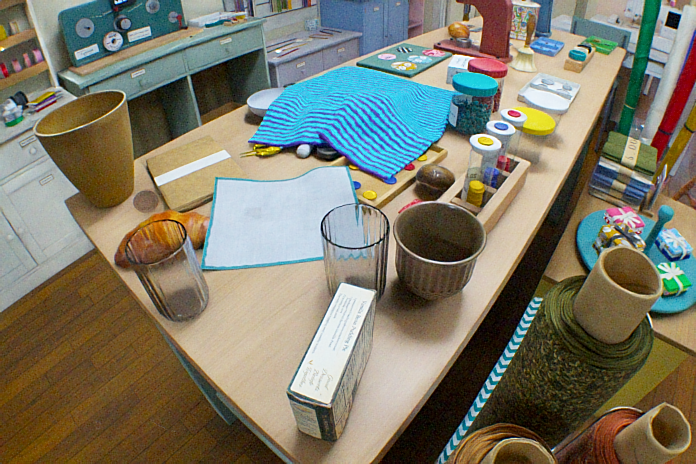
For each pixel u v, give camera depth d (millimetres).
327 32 2731
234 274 460
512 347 820
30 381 1225
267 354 377
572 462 238
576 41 1310
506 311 1468
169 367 1315
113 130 490
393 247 487
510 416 233
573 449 247
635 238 867
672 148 1220
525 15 1192
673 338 772
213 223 495
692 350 742
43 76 1588
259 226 523
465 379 1263
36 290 1584
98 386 1238
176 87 1986
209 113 2397
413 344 382
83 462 1019
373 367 364
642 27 1018
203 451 1087
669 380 1158
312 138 651
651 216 1111
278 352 379
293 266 468
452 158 642
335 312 308
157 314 414
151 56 1626
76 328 1430
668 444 192
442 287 379
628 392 961
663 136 1125
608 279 157
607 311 160
